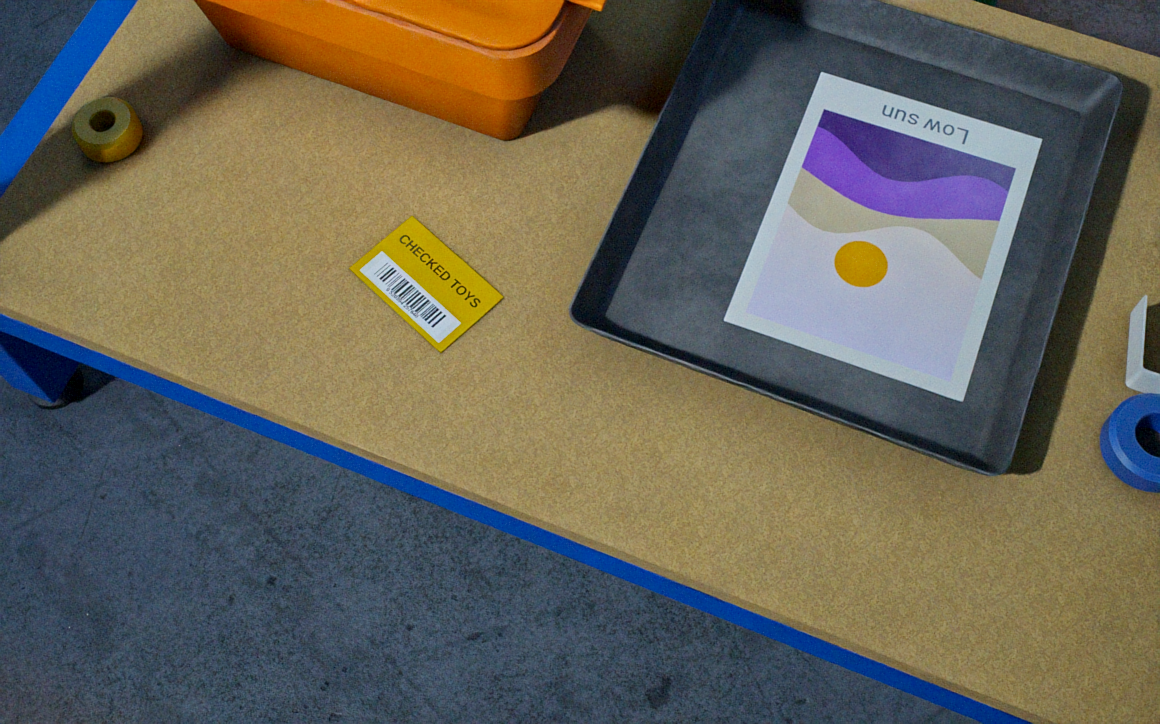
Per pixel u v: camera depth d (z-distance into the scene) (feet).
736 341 2.726
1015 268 2.789
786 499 2.596
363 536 3.327
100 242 2.857
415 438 2.659
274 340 2.754
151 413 3.473
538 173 2.917
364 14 2.491
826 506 2.590
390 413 2.683
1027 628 2.485
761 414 2.672
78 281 2.818
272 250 2.844
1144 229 2.839
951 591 2.516
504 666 3.187
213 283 2.812
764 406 2.679
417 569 3.289
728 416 2.671
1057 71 2.927
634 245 2.822
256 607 3.254
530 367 2.722
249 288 2.806
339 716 3.142
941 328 2.730
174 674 3.189
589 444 2.650
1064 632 2.481
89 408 3.481
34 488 3.390
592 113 2.981
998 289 2.769
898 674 2.536
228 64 3.050
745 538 2.565
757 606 2.517
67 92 3.095
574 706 3.145
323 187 2.908
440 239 2.850
